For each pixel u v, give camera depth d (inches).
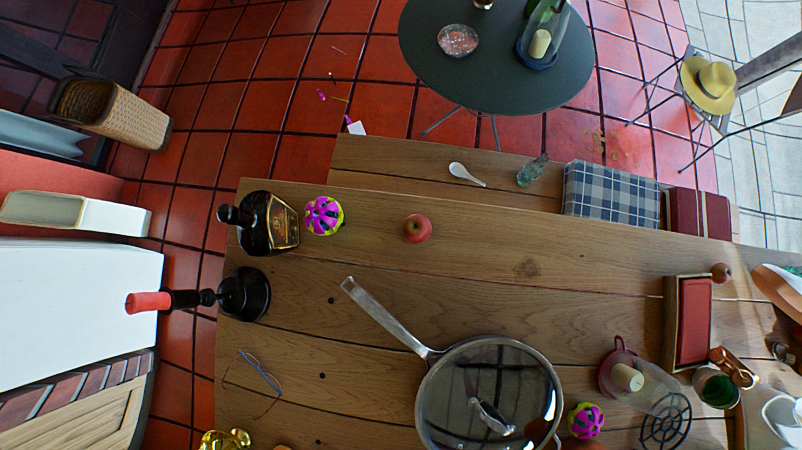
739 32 66.62
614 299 24.07
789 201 57.94
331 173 37.90
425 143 38.74
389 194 25.09
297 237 23.64
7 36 45.11
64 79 41.92
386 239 24.51
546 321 23.72
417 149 38.59
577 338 23.52
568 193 35.89
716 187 57.77
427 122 58.16
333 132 57.54
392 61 60.35
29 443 34.19
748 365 23.00
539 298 24.01
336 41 61.18
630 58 62.48
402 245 24.46
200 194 55.13
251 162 56.35
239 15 63.08
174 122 57.62
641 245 24.82
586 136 58.50
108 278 38.31
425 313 23.68
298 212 24.71
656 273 24.45
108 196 51.97
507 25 30.36
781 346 23.36
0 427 32.20
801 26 67.19
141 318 44.79
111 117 42.06
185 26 62.78
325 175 56.13
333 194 25.01
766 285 22.02
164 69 60.42
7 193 40.77
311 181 55.91
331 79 59.65
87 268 35.44
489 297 23.96
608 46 62.77
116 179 53.27
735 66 64.41
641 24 64.90
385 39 61.32
